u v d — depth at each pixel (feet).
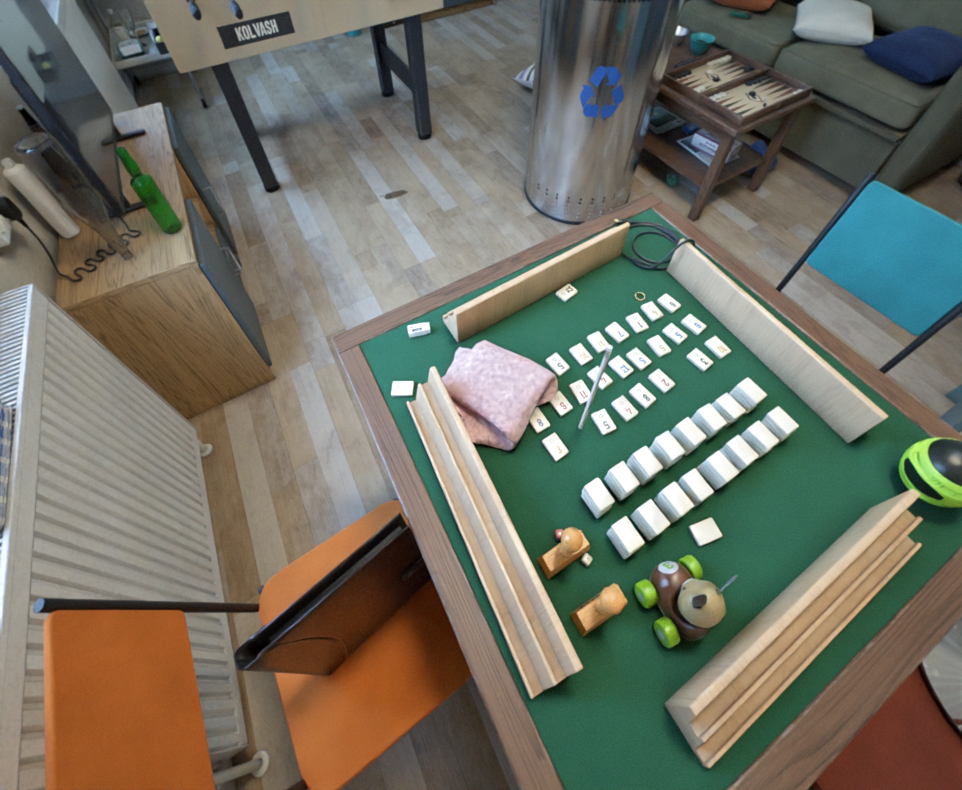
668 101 6.589
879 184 2.922
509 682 1.615
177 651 1.994
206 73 10.573
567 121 5.873
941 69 5.922
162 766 1.653
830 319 5.798
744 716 1.524
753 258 6.486
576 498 2.002
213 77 10.438
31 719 1.740
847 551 1.628
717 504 1.970
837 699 1.563
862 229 3.062
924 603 1.723
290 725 2.369
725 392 2.295
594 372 2.358
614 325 2.538
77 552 2.347
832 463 2.063
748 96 6.214
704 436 2.030
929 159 6.384
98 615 1.758
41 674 1.871
